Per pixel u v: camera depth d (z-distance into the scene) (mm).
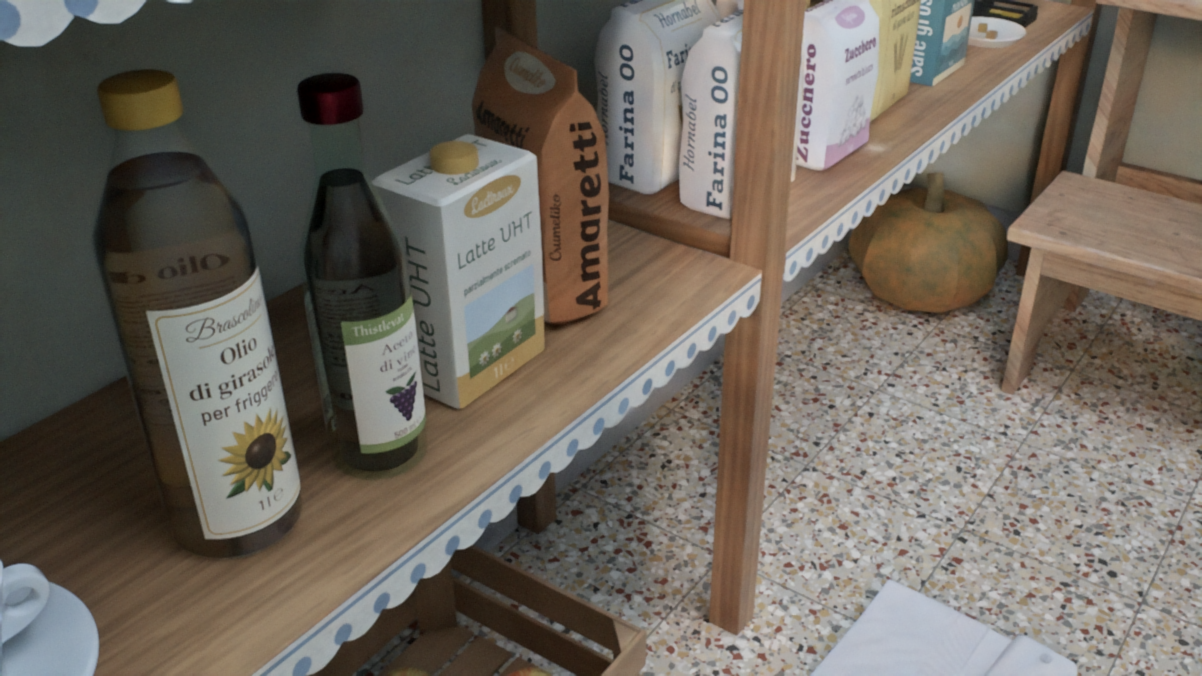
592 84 1183
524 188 761
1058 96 1649
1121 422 1483
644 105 1021
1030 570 1256
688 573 1257
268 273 909
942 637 1145
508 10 990
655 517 1335
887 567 1262
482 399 796
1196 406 1511
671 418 1499
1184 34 1563
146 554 666
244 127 845
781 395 1540
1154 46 1593
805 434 1467
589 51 1161
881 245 1666
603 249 859
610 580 1249
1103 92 1473
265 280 908
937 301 1664
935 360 1609
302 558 663
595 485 1385
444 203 701
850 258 1864
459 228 719
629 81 1019
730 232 1006
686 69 976
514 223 764
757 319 975
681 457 1429
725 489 1091
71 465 737
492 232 748
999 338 1656
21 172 716
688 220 1026
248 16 817
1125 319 1698
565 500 1362
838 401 1528
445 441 756
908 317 1707
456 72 1012
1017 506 1346
